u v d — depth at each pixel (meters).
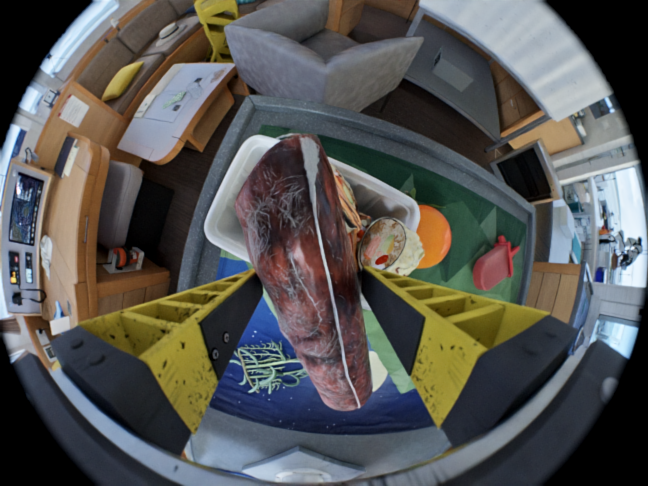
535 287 0.608
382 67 0.573
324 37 0.695
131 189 0.682
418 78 0.990
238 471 0.223
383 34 1.239
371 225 0.182
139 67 0.631
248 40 0.470
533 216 0.252
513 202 0.260
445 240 0.171
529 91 0.450
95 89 0.481
